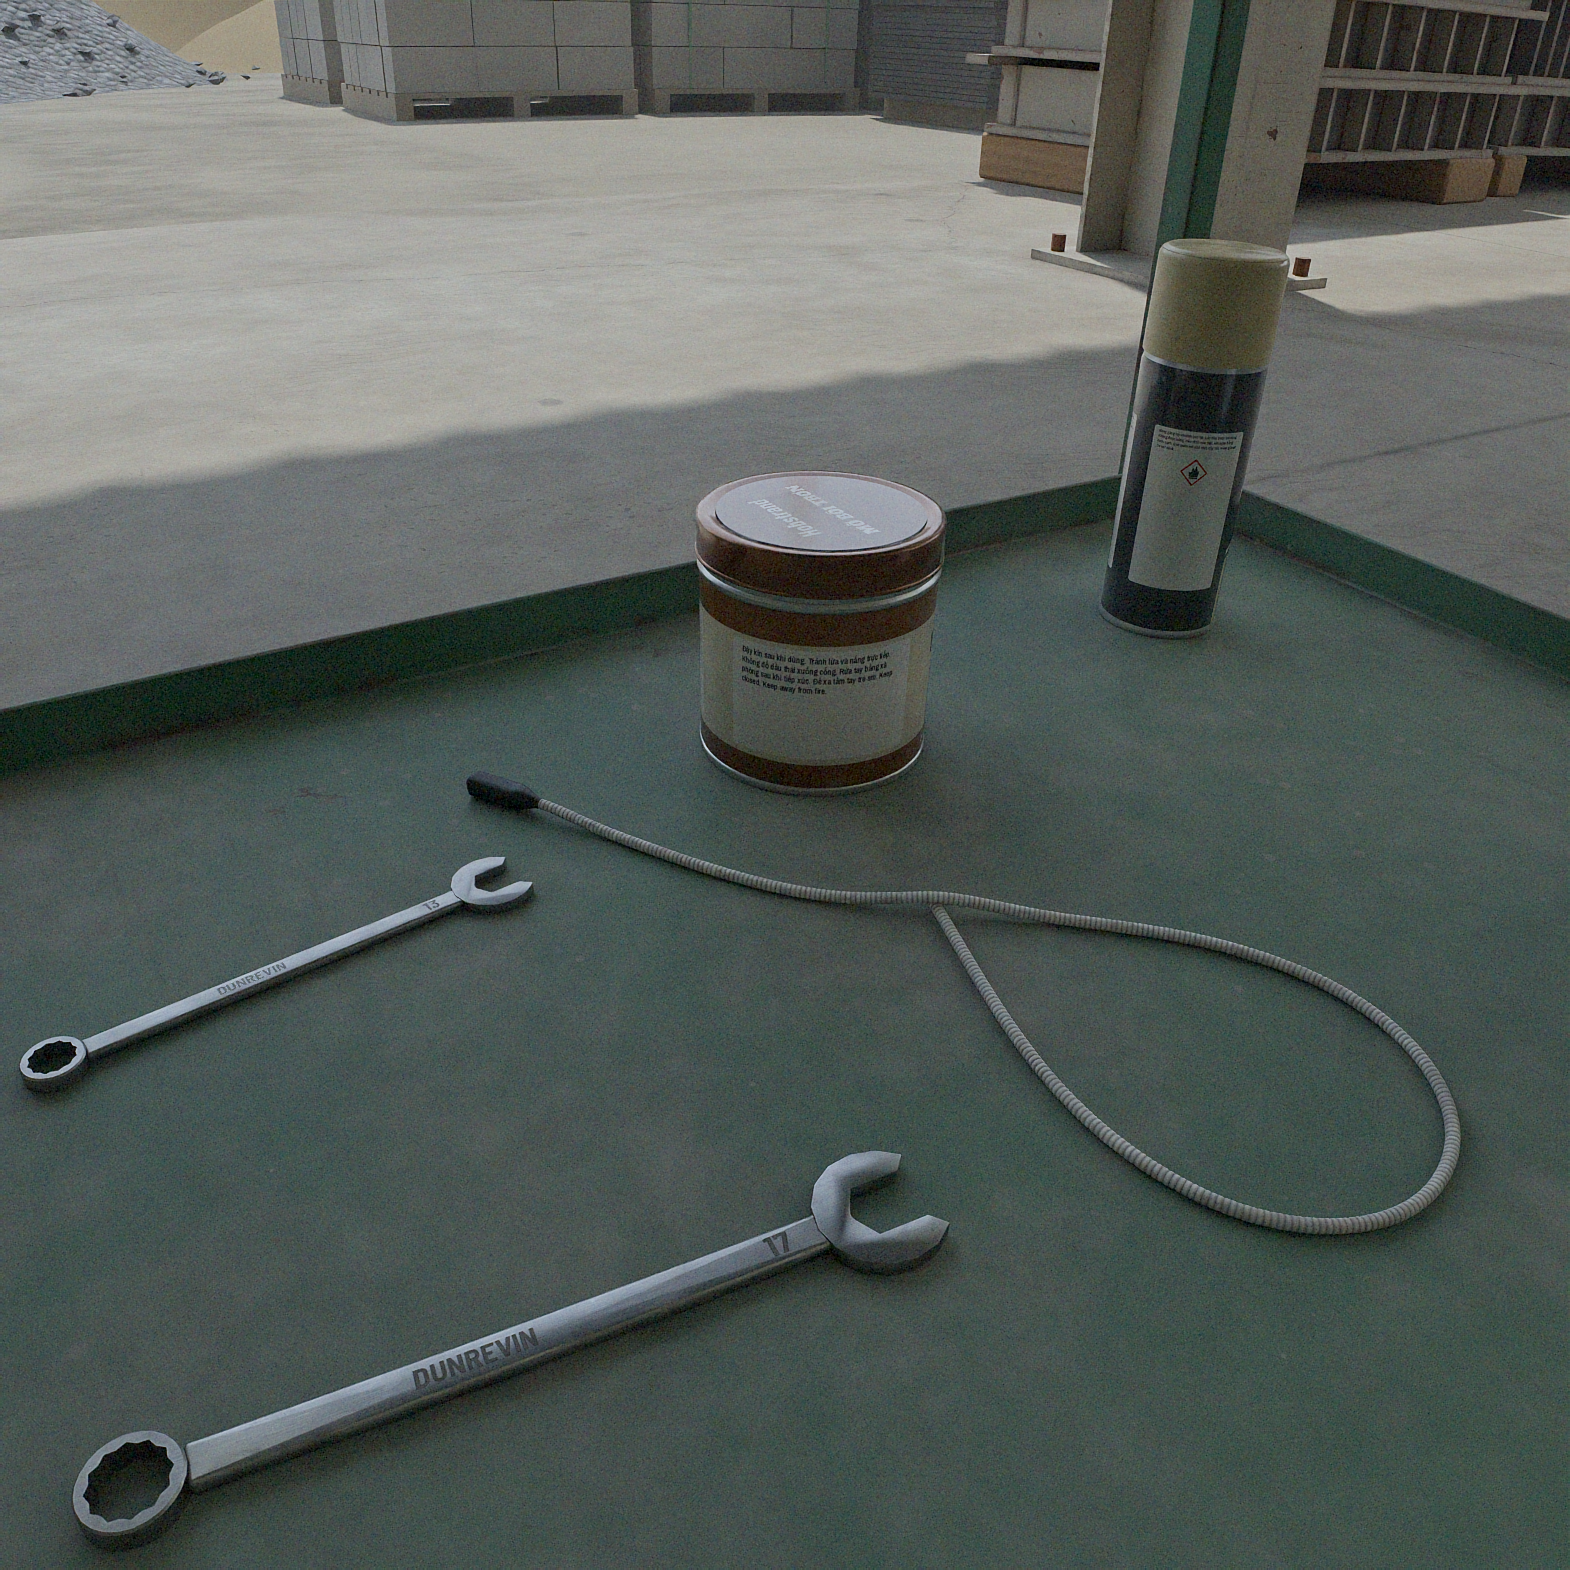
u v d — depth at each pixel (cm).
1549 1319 32.9
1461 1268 34.3
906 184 380.4
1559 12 407.5
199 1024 41.2
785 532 50.4
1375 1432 30.2
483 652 63.8
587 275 239.3
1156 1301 33.3
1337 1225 35.0
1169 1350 32.1
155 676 55.4
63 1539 27.0
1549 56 414.6
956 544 77.9
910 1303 33.1
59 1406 29.7
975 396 171.7
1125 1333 32.5
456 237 275.0
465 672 63.1
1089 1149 37.8
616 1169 36.7
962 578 75.1
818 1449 29.6
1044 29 368.9
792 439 152.2
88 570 113.5
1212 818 53.6
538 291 225.2
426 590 111.3
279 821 51.4
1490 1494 28.8
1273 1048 41.7
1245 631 70.0
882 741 53.8
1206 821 53.4
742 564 49.5
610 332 198.5
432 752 56.4
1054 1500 28.7
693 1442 29.7
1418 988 44.5
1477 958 46.0
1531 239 338.9
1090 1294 33.5
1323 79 333.5
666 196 340.8
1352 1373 31.6
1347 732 60.4
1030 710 61.3
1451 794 55.8
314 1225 34.6
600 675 63.2
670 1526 28.0
